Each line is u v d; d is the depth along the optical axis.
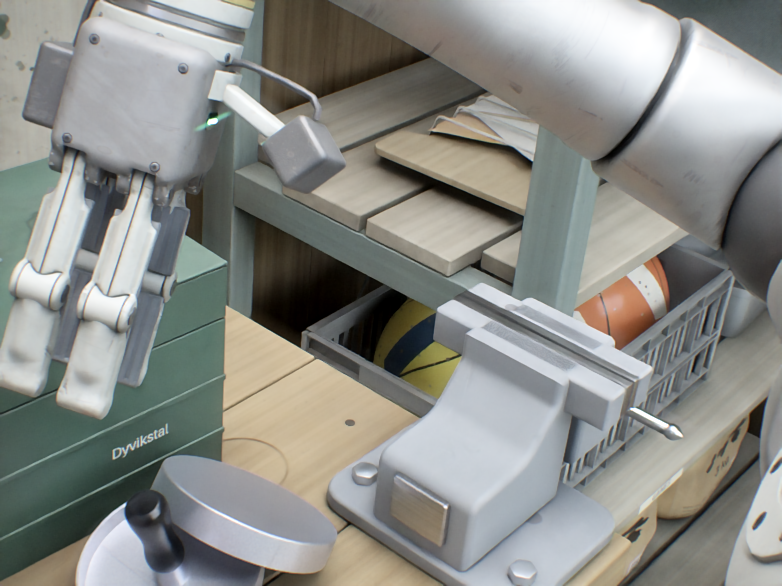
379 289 1.495
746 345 1.782
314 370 1.021
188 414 0.863
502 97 0.570
